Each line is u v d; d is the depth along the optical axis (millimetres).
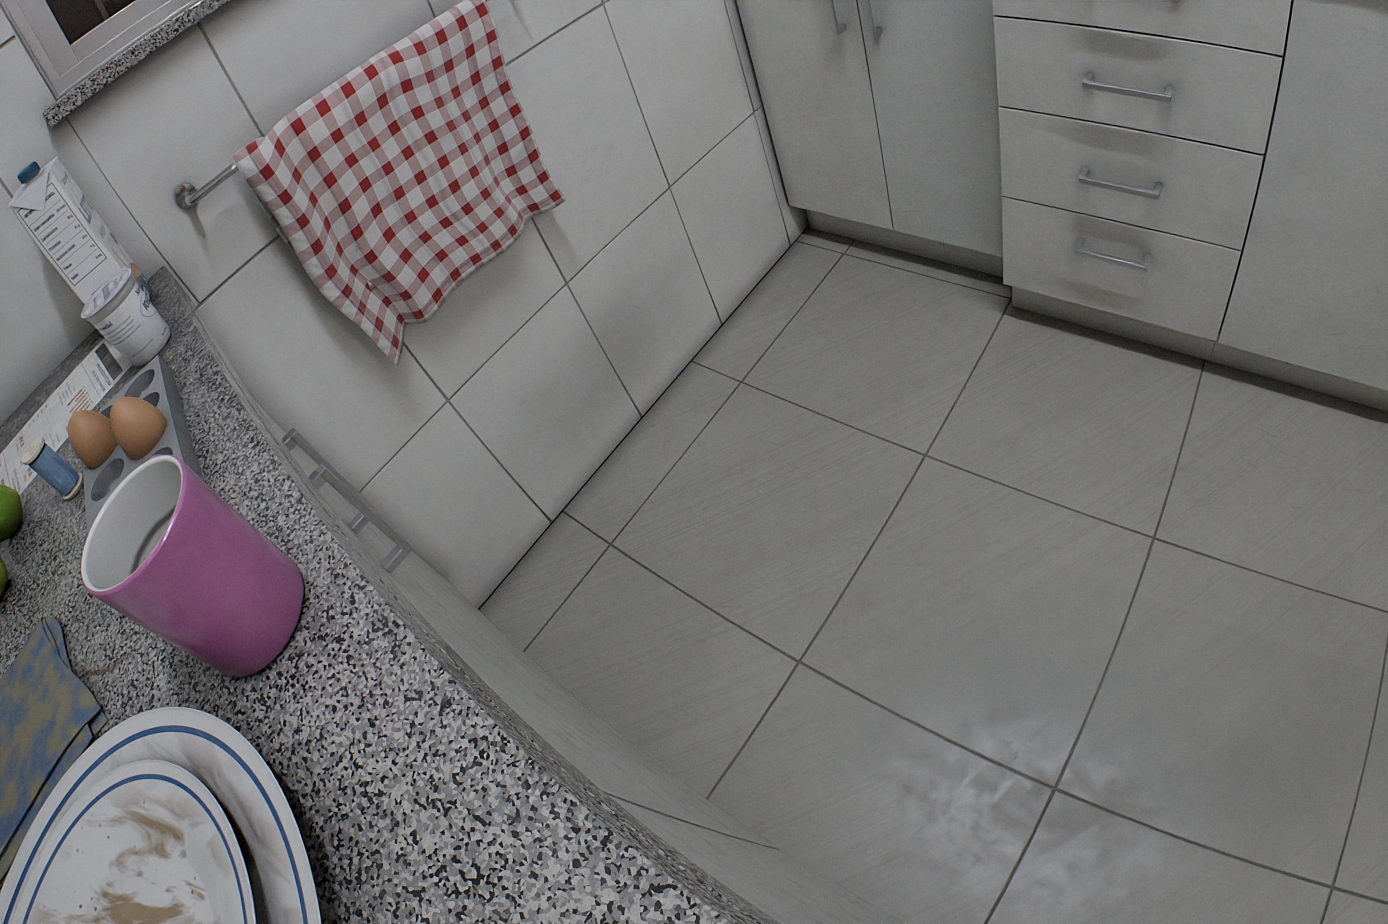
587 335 1324
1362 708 758
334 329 886
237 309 755
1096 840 751
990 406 1357
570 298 1267
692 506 1319
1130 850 727
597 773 442
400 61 821
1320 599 906
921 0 1193
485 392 1145
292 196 730
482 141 986
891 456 1320
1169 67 937
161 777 198
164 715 222
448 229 948
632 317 1418
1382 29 710
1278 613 914
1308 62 804
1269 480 1087
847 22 1314
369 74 792
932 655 1019
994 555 1125
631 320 1418
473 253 992
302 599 290
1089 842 751
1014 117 1155
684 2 1322
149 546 256
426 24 854
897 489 1263
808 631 1090
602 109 1224
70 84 543
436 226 930
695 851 390
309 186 764
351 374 922
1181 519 1085
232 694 252
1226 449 1158
